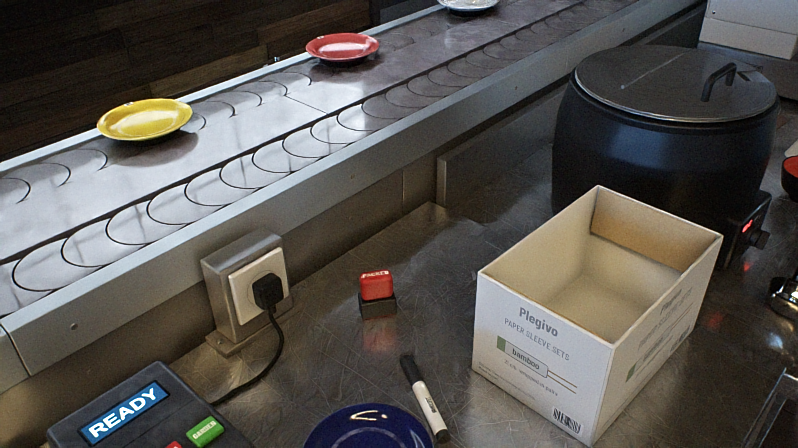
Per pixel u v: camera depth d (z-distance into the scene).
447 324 0.934
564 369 0.733
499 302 0.763
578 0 1.641
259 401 0.827
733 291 1.026
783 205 1.220
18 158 1.019
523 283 0.868
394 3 4.360
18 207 0.904
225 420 0.662
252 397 0.832
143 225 0.870
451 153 1.180
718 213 0.984
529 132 1.349
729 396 0.819
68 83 3.010
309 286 1.008
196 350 0.901
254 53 3.713
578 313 0.942
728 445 0.761
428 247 1.084
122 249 0.827
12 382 0.727
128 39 3.137
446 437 0.764
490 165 1.281
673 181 0.948
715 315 0.982
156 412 0.669
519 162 1.370
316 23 3.958
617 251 0.945
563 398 0.756
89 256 0.816
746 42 1.571
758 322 0.969
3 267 0.801
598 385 0.705
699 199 0.962
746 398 0.816
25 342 0.720
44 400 0.781
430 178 1.212
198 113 1.150
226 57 3.586
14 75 2.825
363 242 1.099
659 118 0.921
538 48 1.382
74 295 0.749
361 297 0.939
